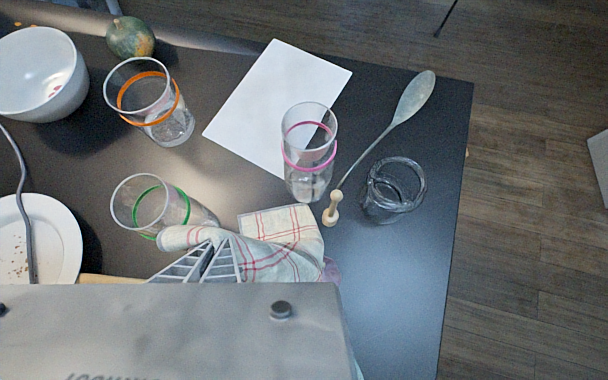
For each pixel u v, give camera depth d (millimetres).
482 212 1290
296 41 1618
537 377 1098
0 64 422
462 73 1503
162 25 490
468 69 1508
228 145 417
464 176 1342
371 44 1586
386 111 420
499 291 1192
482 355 1129
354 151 405
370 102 426
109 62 473
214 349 65
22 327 73
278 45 464
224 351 65
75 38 491
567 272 1200
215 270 131
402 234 368
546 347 1126
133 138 429
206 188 400
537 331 1143
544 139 1374
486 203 1300
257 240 211
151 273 370
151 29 488
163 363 62
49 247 380
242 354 64
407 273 354
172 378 59
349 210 381
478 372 1113
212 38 476
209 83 450
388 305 345
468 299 1189
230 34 1657
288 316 74
